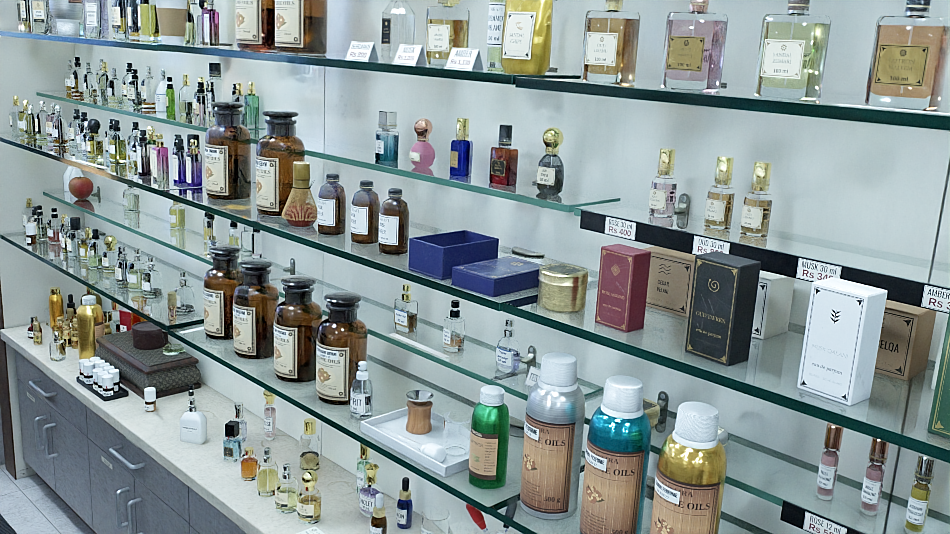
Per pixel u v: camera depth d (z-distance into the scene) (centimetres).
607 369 142.6
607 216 122.7
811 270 102.8
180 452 204.5
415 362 177.3
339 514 181.7
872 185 109.1
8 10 261.7
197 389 240.3
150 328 243.5
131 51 248.9
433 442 147.6
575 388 123.6
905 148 105.8
